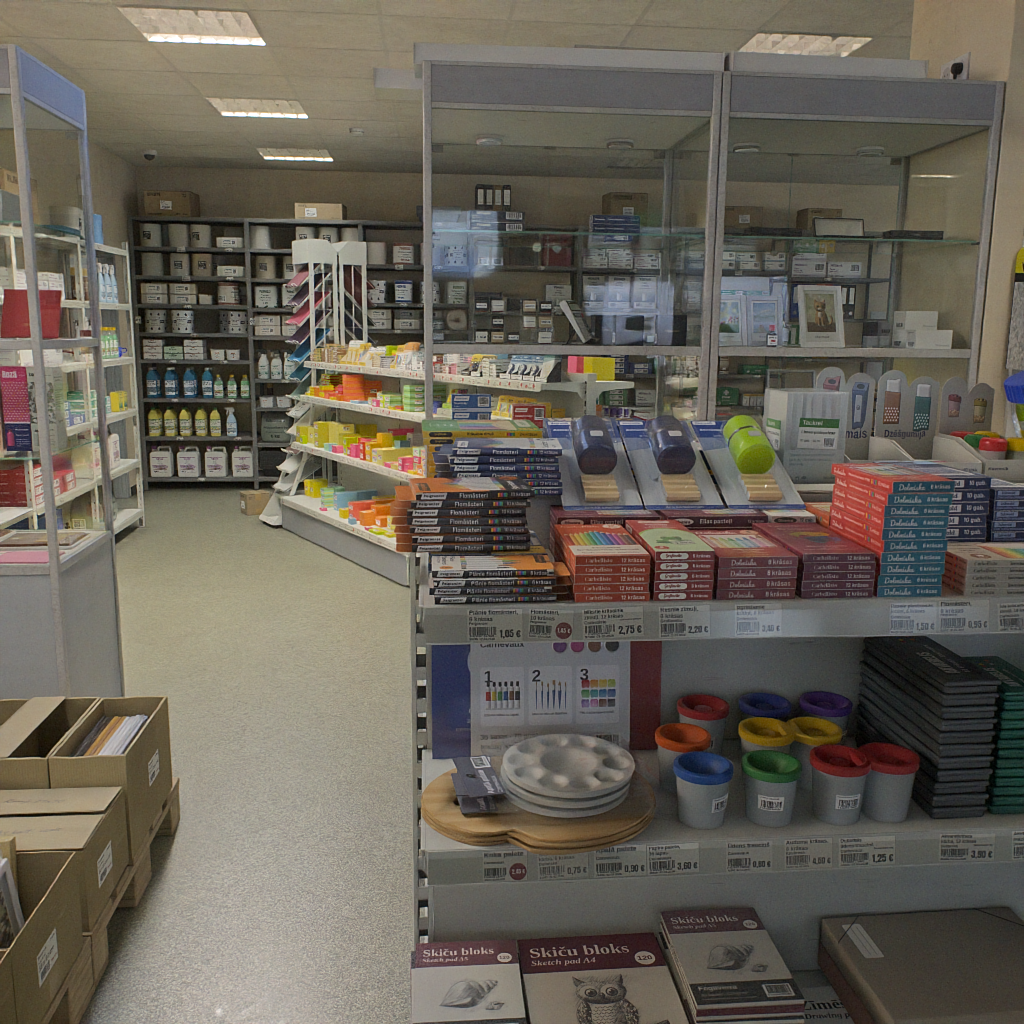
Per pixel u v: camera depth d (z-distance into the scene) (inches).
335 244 294.91
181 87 232.89
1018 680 49.49
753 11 172.23
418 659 57.45
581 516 50.96
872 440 63.56
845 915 60.87
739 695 57.44
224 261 353.70
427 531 46.64
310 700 158.52
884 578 45.32
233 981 90.72
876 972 55.19
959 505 49.31
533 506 54.15
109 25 184.84
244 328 348.64
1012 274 121.19
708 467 61.60
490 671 54.38
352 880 107.40
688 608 44.20
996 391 123.83
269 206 357.39
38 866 84.96
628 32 185.29
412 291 360.38
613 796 47.19
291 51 200.95
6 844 83.45
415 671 55.23
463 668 54.54
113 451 266.56
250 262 360.40
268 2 170.36
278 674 170.08
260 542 272.09
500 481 48.99
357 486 288.83
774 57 114.85
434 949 56.21
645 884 59.16
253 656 179.10
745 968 53.84
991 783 49.35
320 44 195.64
